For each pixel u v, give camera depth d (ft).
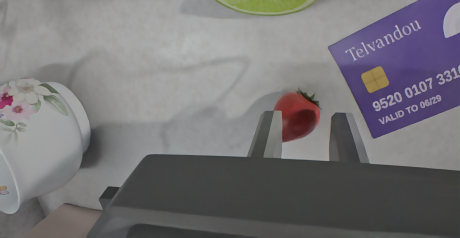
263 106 0.548
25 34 0.782
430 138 0.393
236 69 0.538
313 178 0.210
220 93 0.583
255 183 0.222
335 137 0.328
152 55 0.617
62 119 0.707
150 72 0.643
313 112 0.446
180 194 0.233
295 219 0.186
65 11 0.668
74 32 0.690
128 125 0.760
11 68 0.897
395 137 0.431
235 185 0.226
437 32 0.308
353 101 0.447
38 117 0.670
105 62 0.692
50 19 0.706
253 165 0.238
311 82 0.474
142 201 0.238
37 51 0.793
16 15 0.760
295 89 0.496
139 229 0.227
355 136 0.309
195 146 0.684
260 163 0.238
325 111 0.485
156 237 0.216
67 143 0.724
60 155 0.719
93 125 0.829
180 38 0.563
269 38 0.473
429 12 0.301
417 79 0.363
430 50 0.328
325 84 0.461
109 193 0.327
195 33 0.541
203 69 0.574
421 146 0.409
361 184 0.192
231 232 0.201
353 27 0.386
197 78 0.592
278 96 0.521
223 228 0.203
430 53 0.331
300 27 0.434
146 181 0.257
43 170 0.706
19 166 0.650
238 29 0.494
